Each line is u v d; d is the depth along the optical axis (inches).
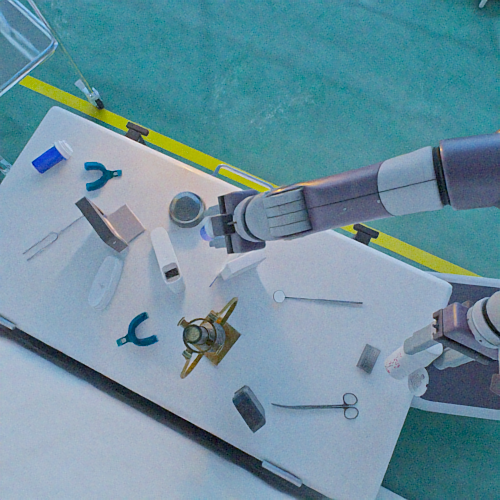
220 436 30.25
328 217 18.42
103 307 32.49
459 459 50.67
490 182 15.16
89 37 67.39
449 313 22.70
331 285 32.53
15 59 49.14
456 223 57.94
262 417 25.69
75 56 66.58
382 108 62.66
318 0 67.81
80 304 32.76
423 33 65.67
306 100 63.38
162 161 35.57
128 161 35.67
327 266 32.91
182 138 62.44
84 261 33.61
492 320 20.59
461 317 22.08
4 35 50.02
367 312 31.94
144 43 66.79
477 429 51.43
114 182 35.23
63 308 32.73
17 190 35.32
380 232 57.90
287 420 30.22
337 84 63.89
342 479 29.17
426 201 16.28
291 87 64.01
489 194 15.45
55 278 33.34
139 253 33.64
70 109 64.24
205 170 61.05
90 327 32.30
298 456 29.61
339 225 18.80
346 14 66.98
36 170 35.72
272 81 64.37
